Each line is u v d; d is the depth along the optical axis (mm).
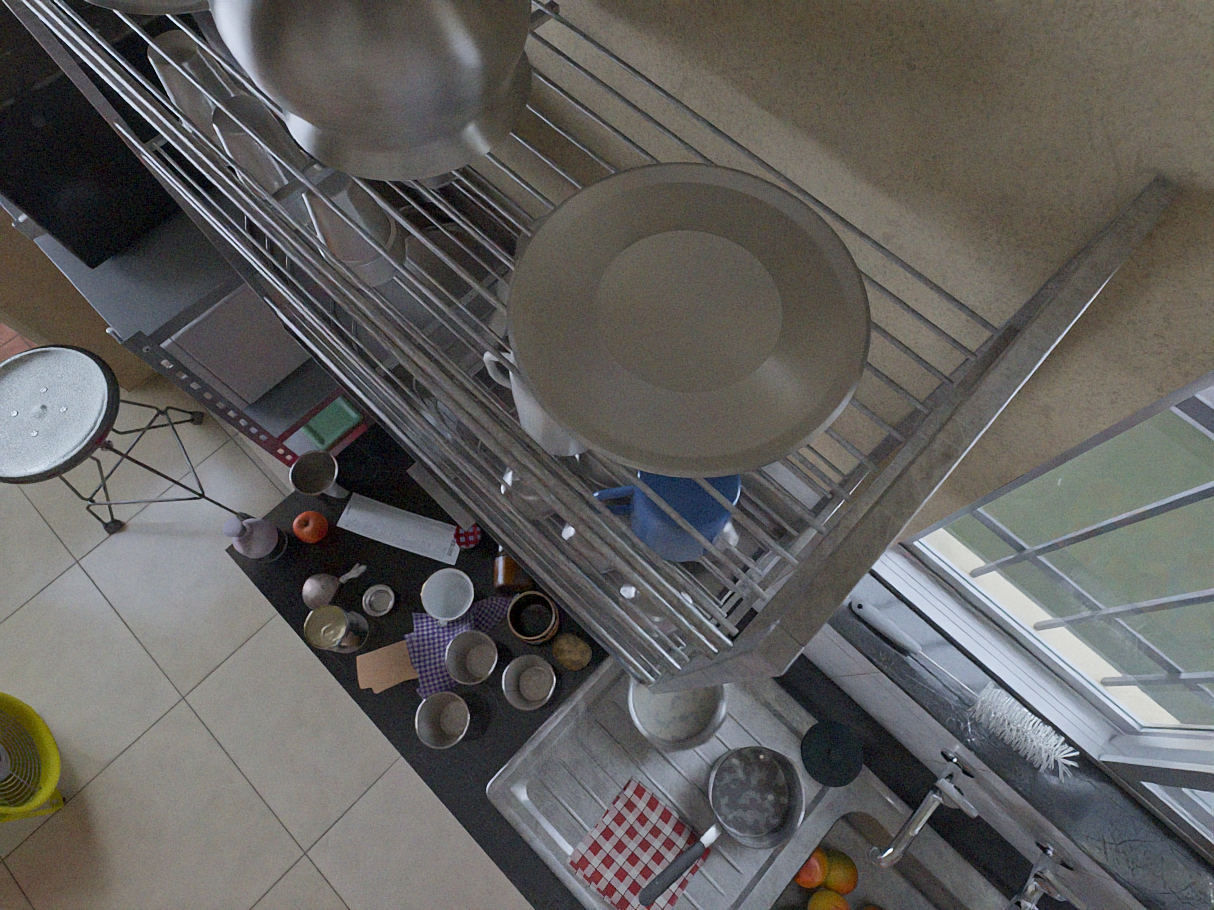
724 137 414
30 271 1847
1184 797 826
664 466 334
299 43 318
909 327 460
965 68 313
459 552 1312
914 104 344
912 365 485
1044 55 286
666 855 1132
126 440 2296
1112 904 991
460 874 1869
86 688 2021
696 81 441
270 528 1244
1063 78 287
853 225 392
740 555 537
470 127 394
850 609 985
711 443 342
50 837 1884
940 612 981
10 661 2044
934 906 1287
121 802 1917
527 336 361
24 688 2018
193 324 1125
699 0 394
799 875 1215
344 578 1280
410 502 1345
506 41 352
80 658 2050
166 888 1847
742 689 1236
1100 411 395
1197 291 309
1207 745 774
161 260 1014
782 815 1161
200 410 2338
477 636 1189
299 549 1309
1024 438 455
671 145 505
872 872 1308
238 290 1148
